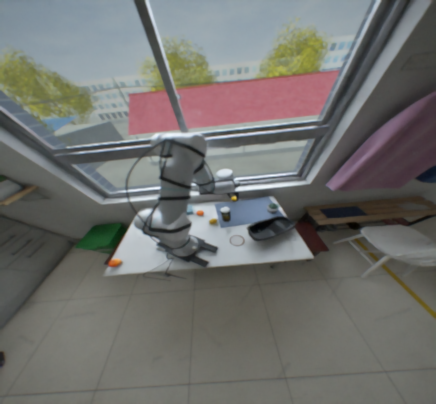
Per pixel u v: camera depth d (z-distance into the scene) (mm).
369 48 547
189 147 386
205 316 1073
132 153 854
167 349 951
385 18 487
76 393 838
